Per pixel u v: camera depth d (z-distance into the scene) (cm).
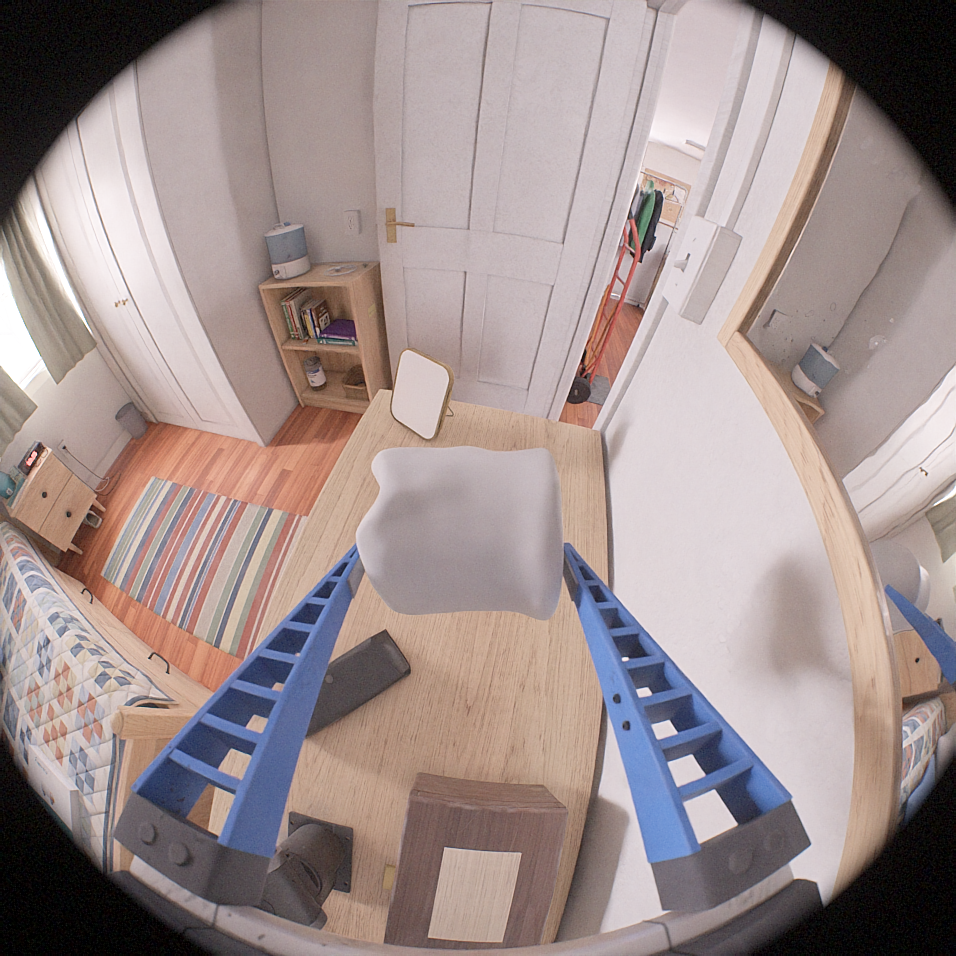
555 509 9.8
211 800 51.1
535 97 54.3
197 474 137.3
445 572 10.0
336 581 9.4
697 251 23.6
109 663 42.0
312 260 123.8
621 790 22.0
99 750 23.6
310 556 39.9
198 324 87.6
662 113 151.5
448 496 10.3
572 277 107.8
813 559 12.5
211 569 109.8
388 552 9.8
